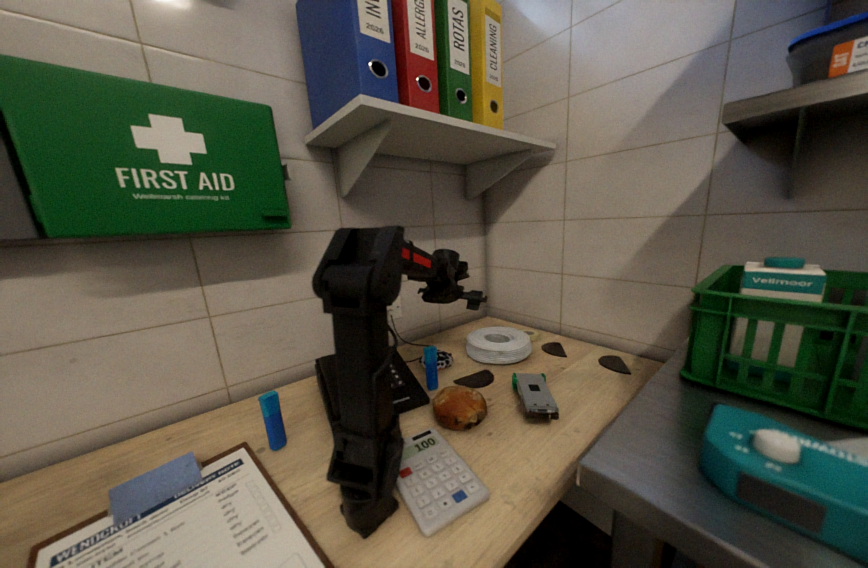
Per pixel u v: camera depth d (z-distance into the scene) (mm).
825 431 320
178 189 455
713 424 282
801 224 531
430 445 466
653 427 337
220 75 557
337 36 495
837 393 371
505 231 1016
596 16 701
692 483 265
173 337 565
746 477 235
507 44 881
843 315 313
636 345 774
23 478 454
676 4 596
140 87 415
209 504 394
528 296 997
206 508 388
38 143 367
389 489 347
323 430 533
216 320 605
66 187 386
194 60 531
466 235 1026
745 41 538
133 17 479
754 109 386
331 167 708
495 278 1090
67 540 355
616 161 728
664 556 813
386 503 359
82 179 393
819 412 335
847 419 322
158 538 352
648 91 656
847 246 498
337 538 347
